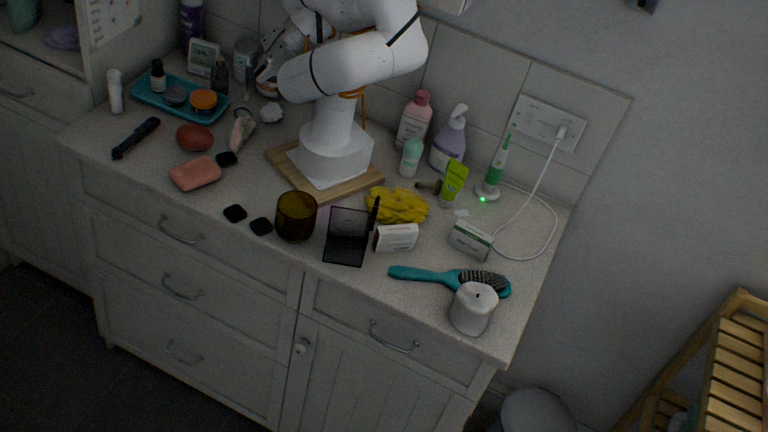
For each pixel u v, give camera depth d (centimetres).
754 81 126.1
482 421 214.2
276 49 134.0
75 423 192.9
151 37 164.1
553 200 159.4
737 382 139.5
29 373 200.5
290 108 166.5
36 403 194.9
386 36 113.6
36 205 191.7
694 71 129.6
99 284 183.4
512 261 144.8
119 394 200.7
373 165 155.1
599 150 147.1
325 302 146.2
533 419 183.7
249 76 161.0
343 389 164.0
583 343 184.6
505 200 157.1
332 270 135.3
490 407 216.4
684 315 164.7
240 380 183.4
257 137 157.6
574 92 141.6
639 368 181.3
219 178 146.9
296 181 147.7
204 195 143.0
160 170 145.7
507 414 184.9
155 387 204.0
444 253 143.1
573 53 137.6
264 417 190.0
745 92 128.0
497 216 153.2
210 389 193.0
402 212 145.6
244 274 152.1
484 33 143.2
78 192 160.6
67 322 213.6
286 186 148.6
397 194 148.2
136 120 154.8
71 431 191.3
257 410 189.6
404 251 141.7
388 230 136.9
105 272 178.1
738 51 124.2
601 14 130.7
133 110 156.8
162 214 152.3
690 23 124.9
